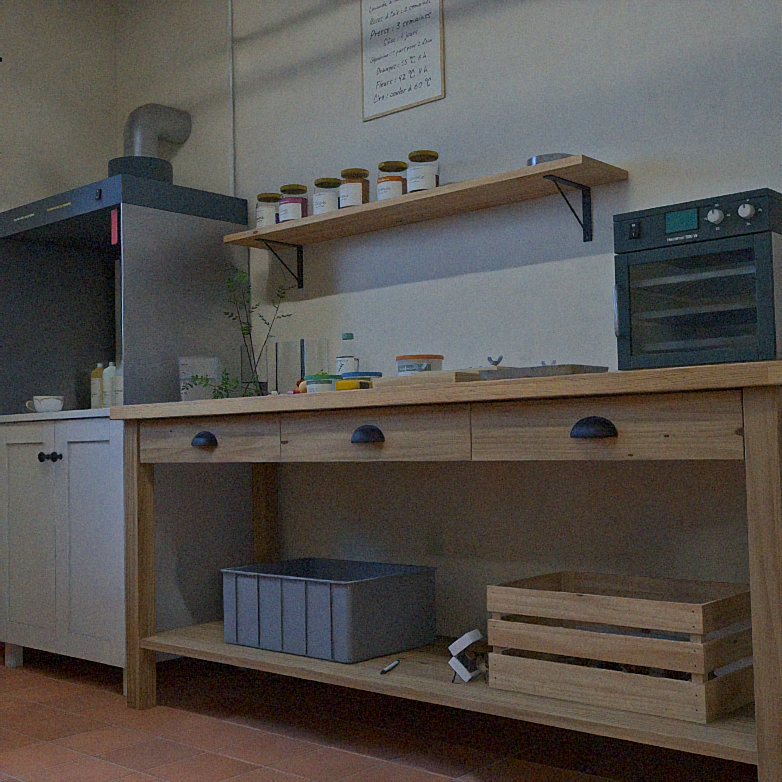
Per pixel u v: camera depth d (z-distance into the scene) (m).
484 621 2.867
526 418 2.117
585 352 2.678
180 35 3.838
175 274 3.306
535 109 2.797
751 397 1.802
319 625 2.621
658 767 2.342
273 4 3.503
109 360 3.965
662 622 2.020
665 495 2.522
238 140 3.606
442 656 2.626
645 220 2.082
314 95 3.362
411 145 3.084
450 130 2.988
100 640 3.172
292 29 3.438
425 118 3.051
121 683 3.298
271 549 3.349
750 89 2.406
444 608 2.960
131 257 3.185
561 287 2.730
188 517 3.284
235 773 2.365
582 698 2.132
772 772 1.762
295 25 3.429
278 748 2.553
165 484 3.225
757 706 1.782
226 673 3.410
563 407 2.060
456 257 2.962
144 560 2.988
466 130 2.950
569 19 2.733
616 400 1.983
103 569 3.184
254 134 3.551
